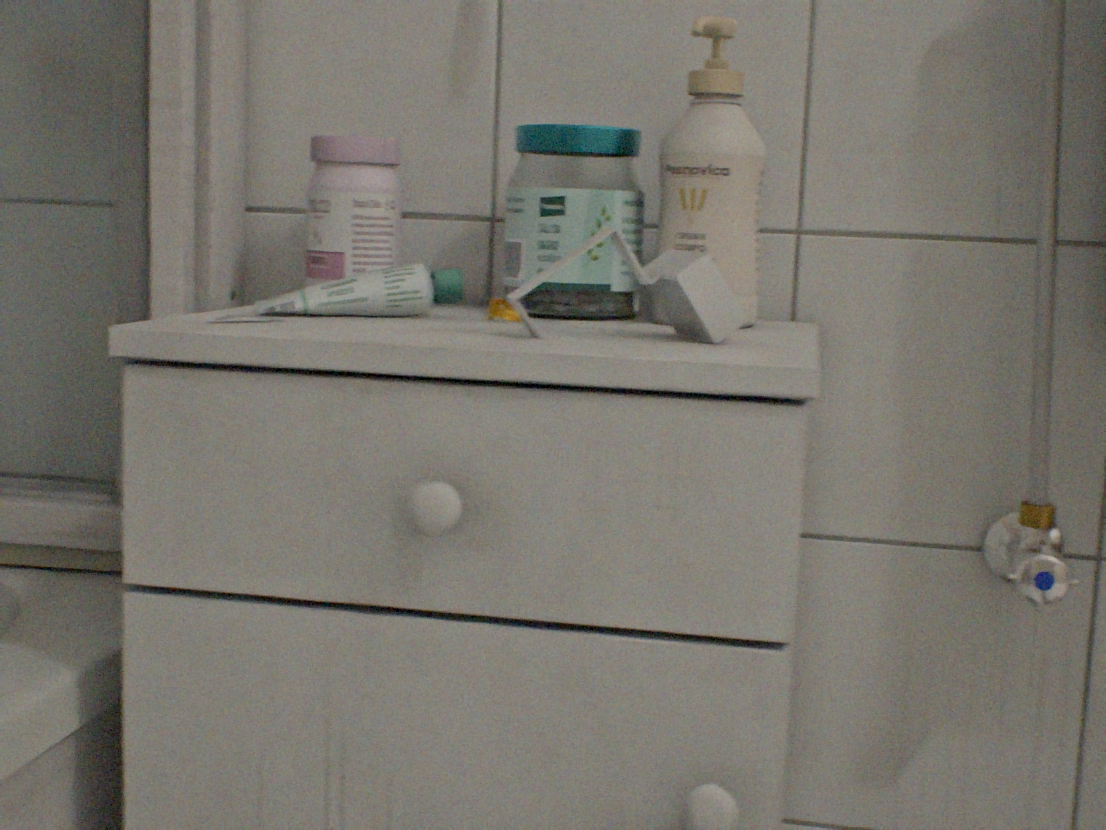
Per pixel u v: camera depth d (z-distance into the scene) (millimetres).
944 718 955
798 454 660
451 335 731
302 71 979
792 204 930
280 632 719
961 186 910
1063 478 921
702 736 686
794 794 981
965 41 898
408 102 968
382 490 699
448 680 706
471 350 677
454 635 702
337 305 815
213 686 730
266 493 711
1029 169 901
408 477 696
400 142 972
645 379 664
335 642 714
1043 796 950
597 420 675
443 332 747
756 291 860
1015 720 947
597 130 851
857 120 916
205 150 936
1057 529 922
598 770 698
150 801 745
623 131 860
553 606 691
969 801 960
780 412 659
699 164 833
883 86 911
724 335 738
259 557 716
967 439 929
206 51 927
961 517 936
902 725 961
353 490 702
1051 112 841
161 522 723
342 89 975
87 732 789
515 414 682
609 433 675
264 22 979
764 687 677
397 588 705
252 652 723
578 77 945
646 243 951
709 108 842
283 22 977
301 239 994
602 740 695
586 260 856
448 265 977
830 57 914
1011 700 946
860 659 961
